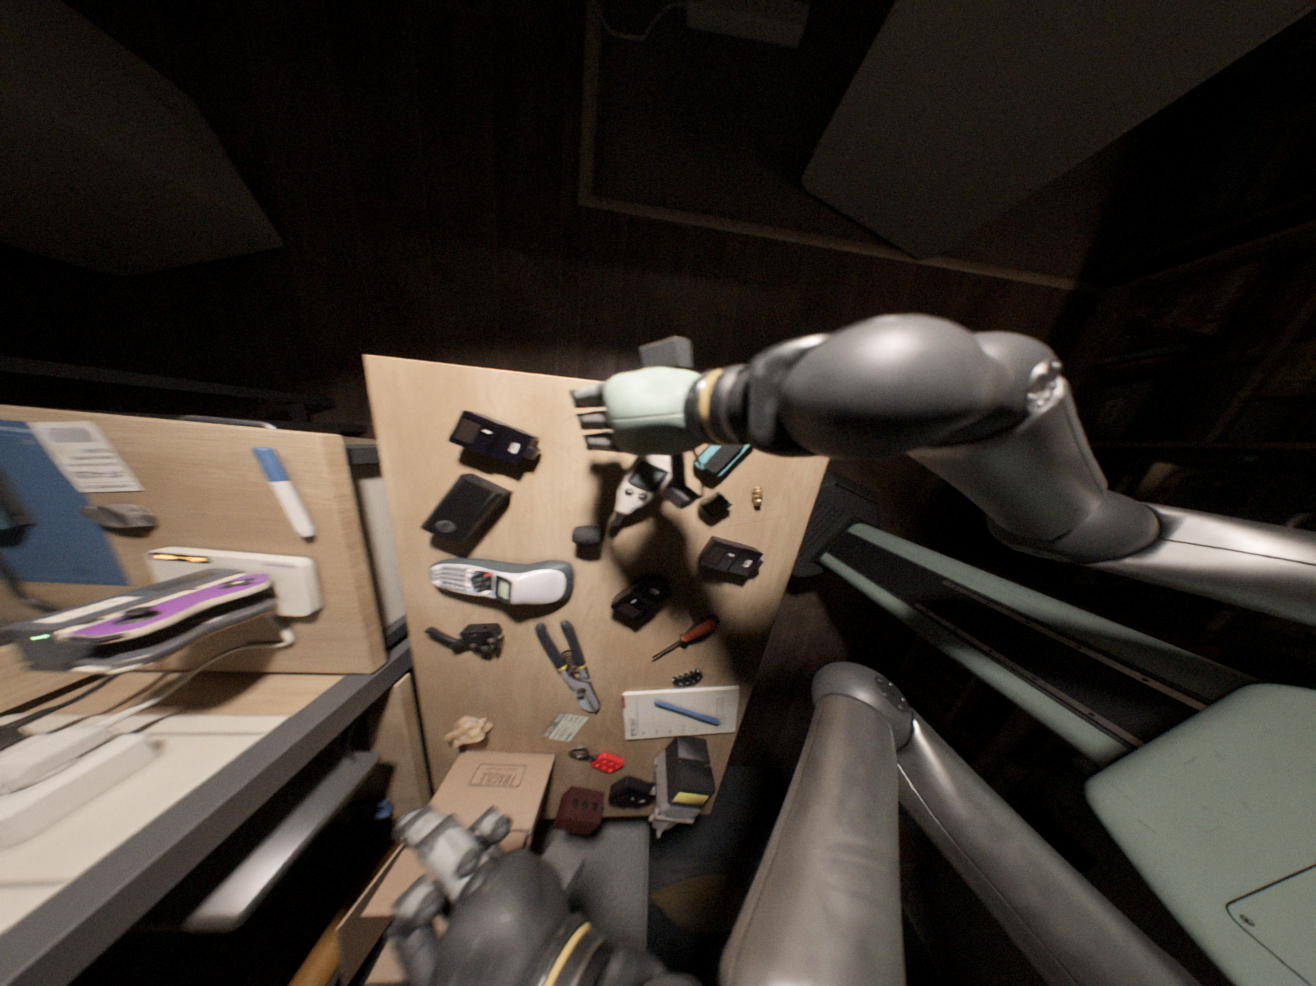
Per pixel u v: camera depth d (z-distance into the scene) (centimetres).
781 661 149.3
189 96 69.6
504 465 36.4
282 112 74.5
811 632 144.2
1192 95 85.6
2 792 23.3
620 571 42.5
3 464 29.1
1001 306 100.9
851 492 92.9
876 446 11.6
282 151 76.8
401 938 18.3
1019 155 62.2
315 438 30.3
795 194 87.0
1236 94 75.5
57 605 34.4
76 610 24.4
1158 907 90.9
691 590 44.4
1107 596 96.0
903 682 139.7
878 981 13.3
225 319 87.7
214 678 39.2
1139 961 19.6
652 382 17.5
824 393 11.1
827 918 14.7
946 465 18.5
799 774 23.4
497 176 81.2
